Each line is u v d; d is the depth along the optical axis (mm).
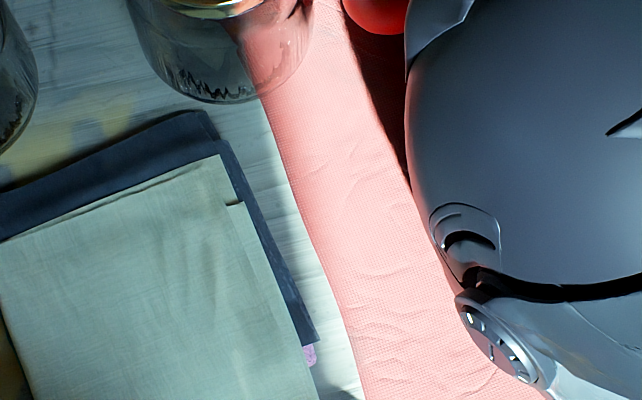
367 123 692
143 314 637
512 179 478
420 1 549
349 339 657
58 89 698
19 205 664
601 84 453
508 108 479
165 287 641
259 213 667
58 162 686
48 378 625
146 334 634
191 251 646
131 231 651
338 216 676
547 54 470
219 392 628
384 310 661
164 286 641
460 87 504
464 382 651
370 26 681
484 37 499
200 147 670
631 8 457
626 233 450
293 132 690
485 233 502
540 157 467
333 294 663
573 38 465
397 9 668
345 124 692
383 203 679
